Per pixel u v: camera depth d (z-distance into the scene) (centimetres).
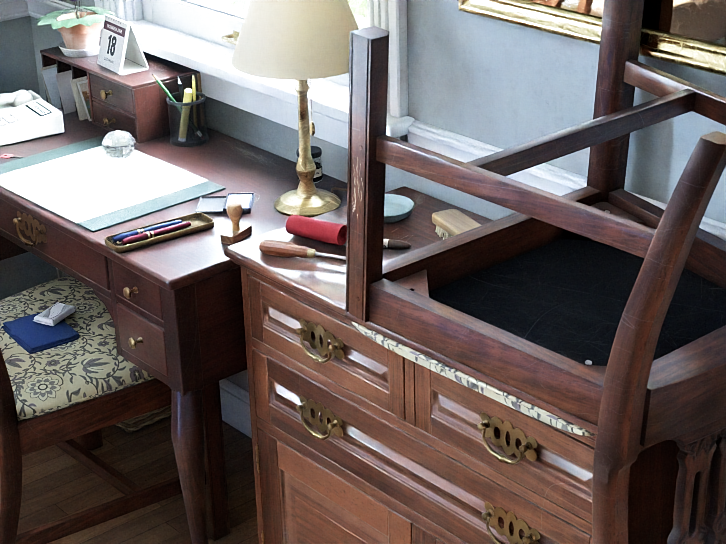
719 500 198.5
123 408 288.7
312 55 257.6
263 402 262.6
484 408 215.3
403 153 191.7
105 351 292.3
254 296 254.6
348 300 207.3
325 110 283.0
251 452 345.6
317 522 260.8
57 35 369.6
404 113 274.0
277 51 257.8
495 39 251.5
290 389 254.8
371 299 204.2
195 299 258.8
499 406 212.6
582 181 243.9
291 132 305.0
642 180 235.5
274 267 245.4
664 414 182.6
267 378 259.4
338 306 232.5
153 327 264.7
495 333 191.9
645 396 180.0
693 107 213.4
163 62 325.4
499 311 209.4
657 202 233.8
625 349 176.2
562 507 208.9
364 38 188.0
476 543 226.4
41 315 300.8
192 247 264.1
